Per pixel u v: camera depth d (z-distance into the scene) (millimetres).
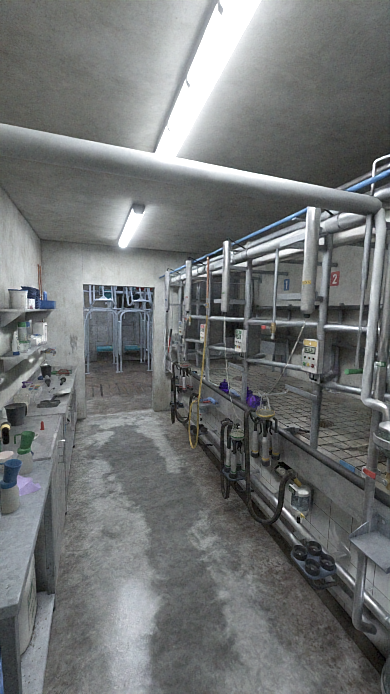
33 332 3515
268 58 1134
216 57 1028
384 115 1444
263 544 2219
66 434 3566
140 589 1841
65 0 936
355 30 1015
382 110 1409
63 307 4402
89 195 2539
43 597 1654
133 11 966
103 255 4495
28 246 3380
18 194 2549
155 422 4589
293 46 1081
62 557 2066
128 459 3438
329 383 1698
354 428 2299
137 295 9668
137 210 2735
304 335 3871
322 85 1262
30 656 1373
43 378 3506
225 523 2431
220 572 1973
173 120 1400
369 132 1581
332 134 1605
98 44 1089
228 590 1847
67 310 4425
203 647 1531
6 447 1761
